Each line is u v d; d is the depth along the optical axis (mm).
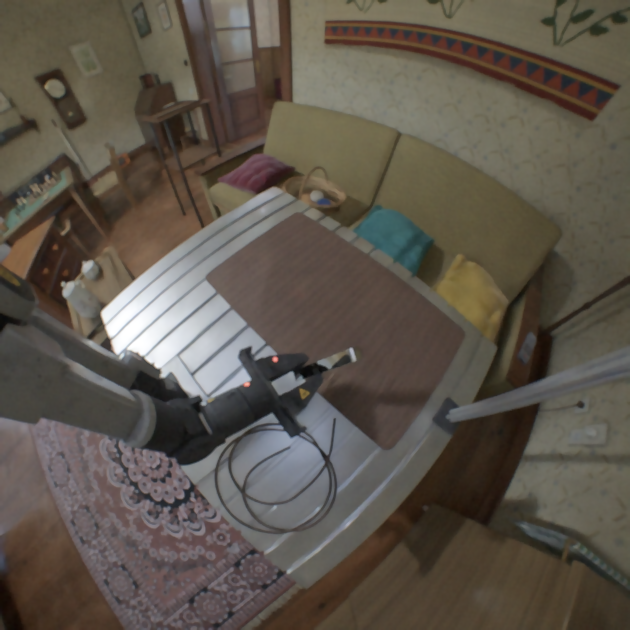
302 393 346
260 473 383
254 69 1985
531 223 691
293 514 336
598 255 679
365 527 319
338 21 731
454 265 909
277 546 301
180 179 2213
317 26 808
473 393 433
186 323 514
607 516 299
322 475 373
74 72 1354
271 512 337
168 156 2622
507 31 395
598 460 434
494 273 919
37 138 1507
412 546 623
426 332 500
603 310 765
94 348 205
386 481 372
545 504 523
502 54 469
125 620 488
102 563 623
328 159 1199
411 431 406
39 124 1429
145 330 511
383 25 647
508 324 931
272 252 603
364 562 753
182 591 623
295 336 498
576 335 934
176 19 1115
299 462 385
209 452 256
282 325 509
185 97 2052
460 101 760
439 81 745
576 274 840
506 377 679
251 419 289
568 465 546
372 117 1187
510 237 790
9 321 74
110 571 610
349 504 344
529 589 204
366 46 794
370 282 560
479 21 426
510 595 221
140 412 173
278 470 377
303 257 594
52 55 1074
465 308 792
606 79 295
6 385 67
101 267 931
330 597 656
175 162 1330
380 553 773
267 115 3268
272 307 529
